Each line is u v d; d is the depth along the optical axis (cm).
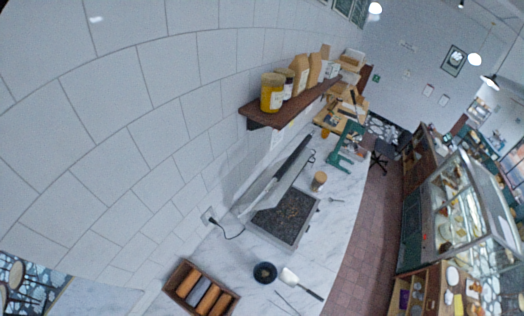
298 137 160.3
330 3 74.1
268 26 48.6
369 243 194.5
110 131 24.5
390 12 236.4
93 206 25.7
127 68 21.5
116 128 25.5
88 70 15.1
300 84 72.1
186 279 68.1
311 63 74.1
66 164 17.6
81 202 22.5
